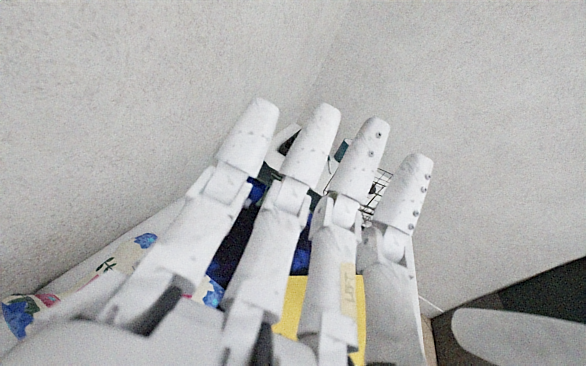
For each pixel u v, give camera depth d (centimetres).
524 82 73.9
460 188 97.8
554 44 67.4
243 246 46.4
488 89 78.4
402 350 5.0
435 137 92.2
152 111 30.4
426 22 76.5
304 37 62.4
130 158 31.5
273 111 6.6
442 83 82.7
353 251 6.5
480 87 79.0
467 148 89.5
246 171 6.3
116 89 24.4
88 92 22.2
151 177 37.9
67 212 27.5
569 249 92.2
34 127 19.9
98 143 26.1
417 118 91.5
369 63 89.0
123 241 38.1
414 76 85.1
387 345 5.1
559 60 68.6
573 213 85.8
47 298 26.3
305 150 7.0
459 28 74.0
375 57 87.2
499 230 99.7
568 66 68.4
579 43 65.4
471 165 91.8
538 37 68.0
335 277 5.6
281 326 32.9
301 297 39.1
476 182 94.1
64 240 29.4
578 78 68.8
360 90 95.0
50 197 24.6
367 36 85.0
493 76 76.3
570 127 74.7
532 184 86.6
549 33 66.8
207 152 50.1
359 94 95.9
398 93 89.9
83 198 28.4
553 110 74.4
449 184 98.9
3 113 17.7
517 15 67.6
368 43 85.9
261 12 39.3
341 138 108.7
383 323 5.5
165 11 24.4
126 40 22.6
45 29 17.1
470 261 112.6
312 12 57.9
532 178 85.7
